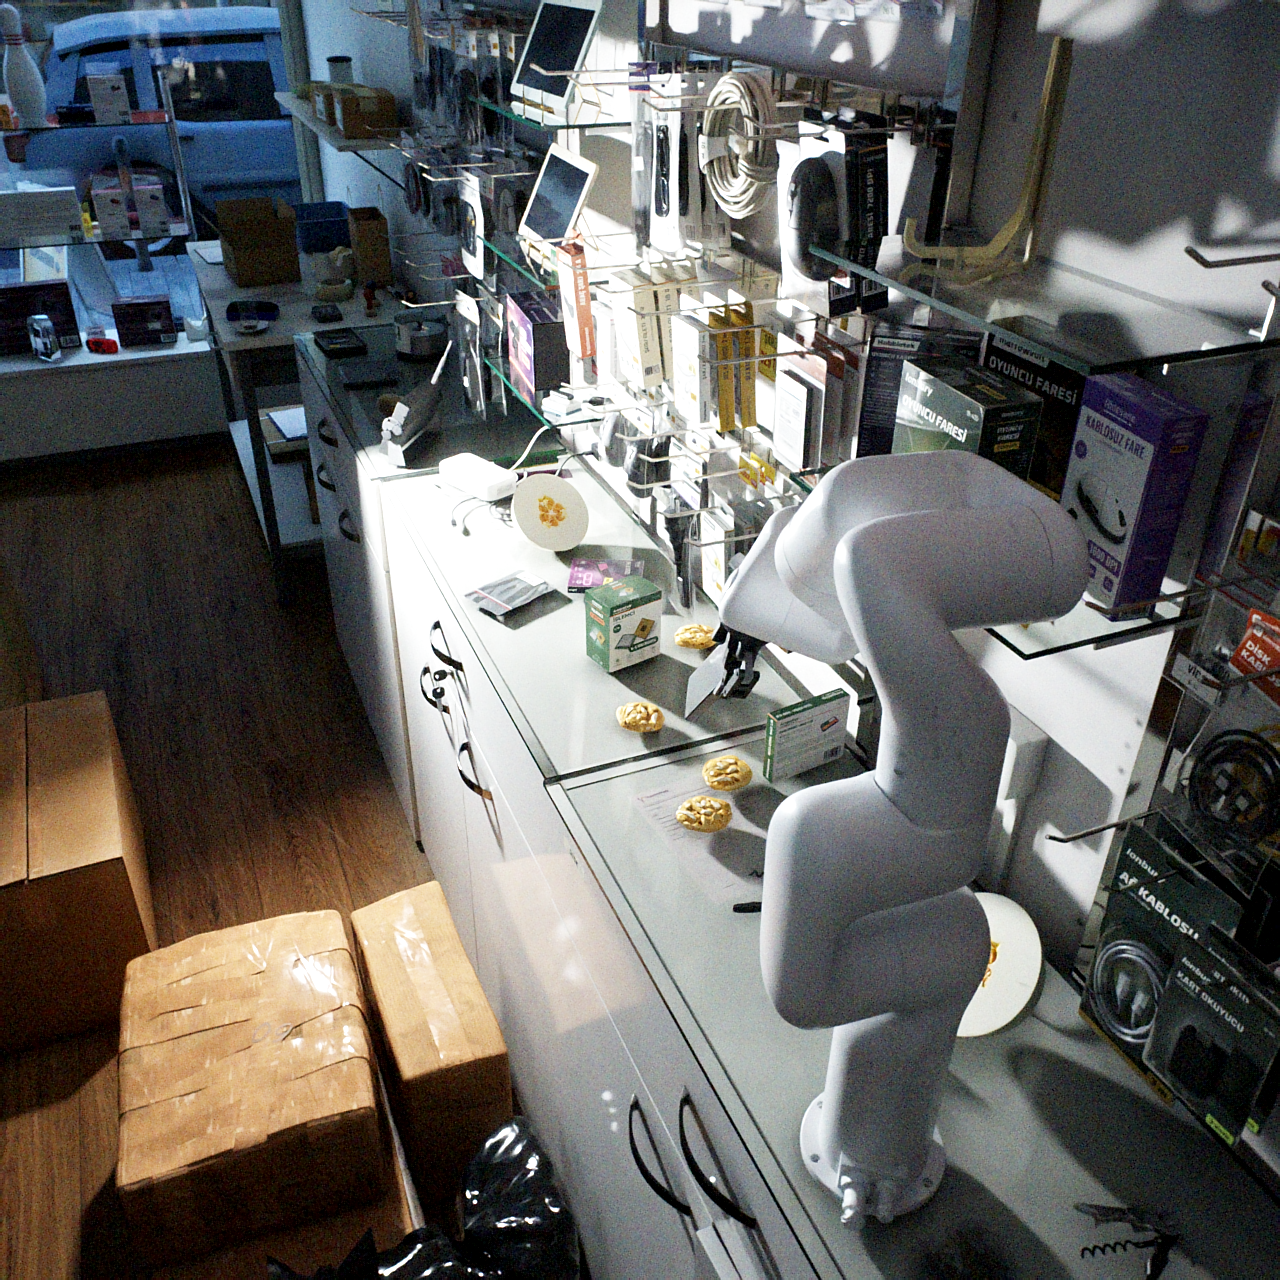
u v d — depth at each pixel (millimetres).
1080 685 1153
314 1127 1715
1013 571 758
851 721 1593
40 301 4560
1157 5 916
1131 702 1092
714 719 1600
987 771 767
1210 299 924
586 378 2156
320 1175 1754
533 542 1950
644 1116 1349
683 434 1751
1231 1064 848
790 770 1470
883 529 761
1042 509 782
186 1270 1761
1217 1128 878
